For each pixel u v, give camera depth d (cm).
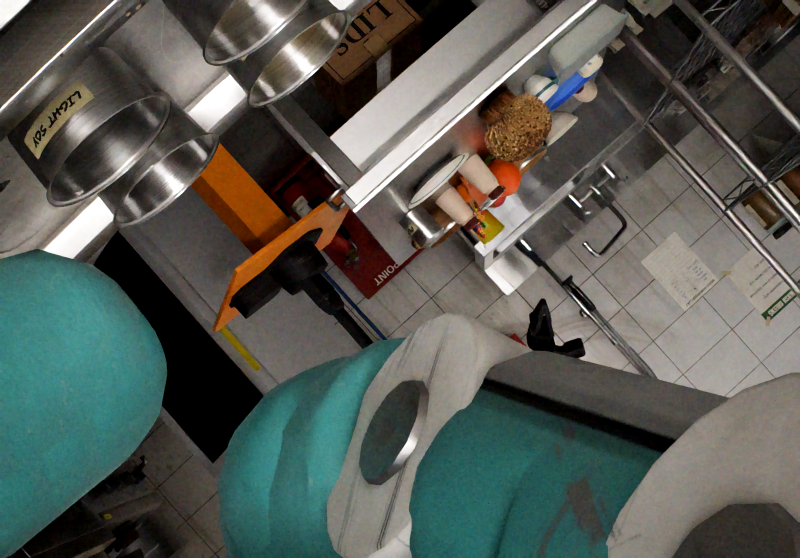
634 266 523.8
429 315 527.8
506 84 231.3
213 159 298.8
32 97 87.1
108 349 9.1
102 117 92.5
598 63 255.0
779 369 521.4
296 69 122.0
